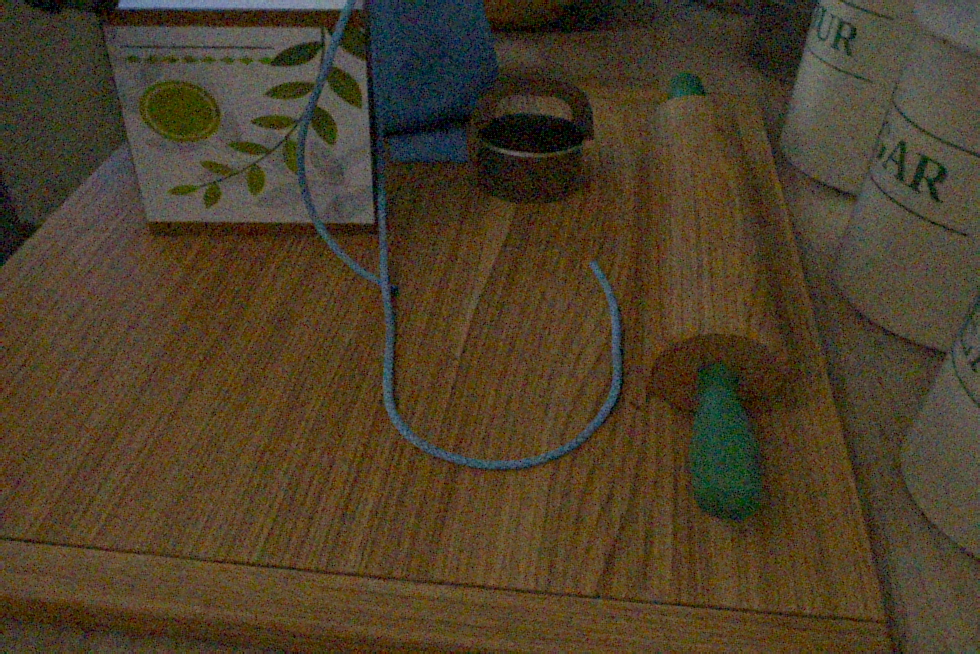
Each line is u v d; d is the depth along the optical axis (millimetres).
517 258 557
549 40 900
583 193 622
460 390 462
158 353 479
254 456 422
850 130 643
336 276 538
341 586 367
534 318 510
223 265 544
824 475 421
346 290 527
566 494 409
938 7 463
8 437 427
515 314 513
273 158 533
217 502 400
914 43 477
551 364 480
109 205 596
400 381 466
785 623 358
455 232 579
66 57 1729
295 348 485
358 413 447
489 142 632
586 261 557
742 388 436
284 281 533
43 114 1819
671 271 461
